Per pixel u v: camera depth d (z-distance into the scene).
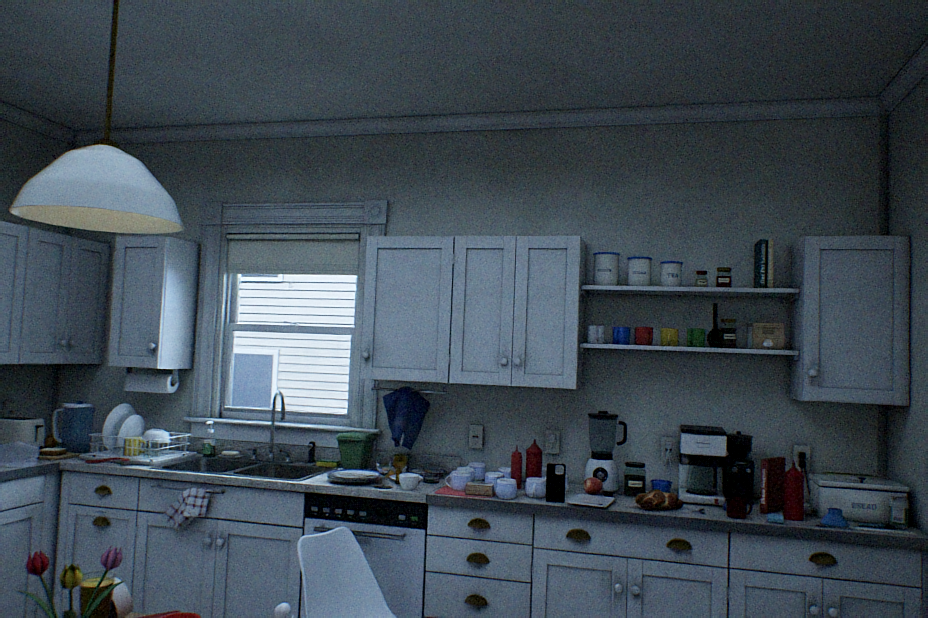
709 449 3.353
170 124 4.421
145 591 3.688
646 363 3.747
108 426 4.027
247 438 4.241
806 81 3.370
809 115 3.630
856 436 3.491
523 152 3.978
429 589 3.330
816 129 3.627
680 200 3.761
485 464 3.792
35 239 4.019
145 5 2.869
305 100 3.897
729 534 3.059
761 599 3.002
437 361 3.682
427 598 3.330
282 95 3.834
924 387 3.001
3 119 4.186
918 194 3.121
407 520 3.374
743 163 3.699
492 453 3.907
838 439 3.508
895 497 3.025
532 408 3.872
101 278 4.506
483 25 2.927
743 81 3.399
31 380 4.416
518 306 3.600
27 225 4.362
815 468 3.524
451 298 3.692
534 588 3.217
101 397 4.516
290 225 4.285
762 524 2.993
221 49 3.268
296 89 3.737
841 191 3.580
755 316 3.636
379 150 4.182
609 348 3.562
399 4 2.778
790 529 2.966
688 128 3.776
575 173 3.902
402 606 3.356
